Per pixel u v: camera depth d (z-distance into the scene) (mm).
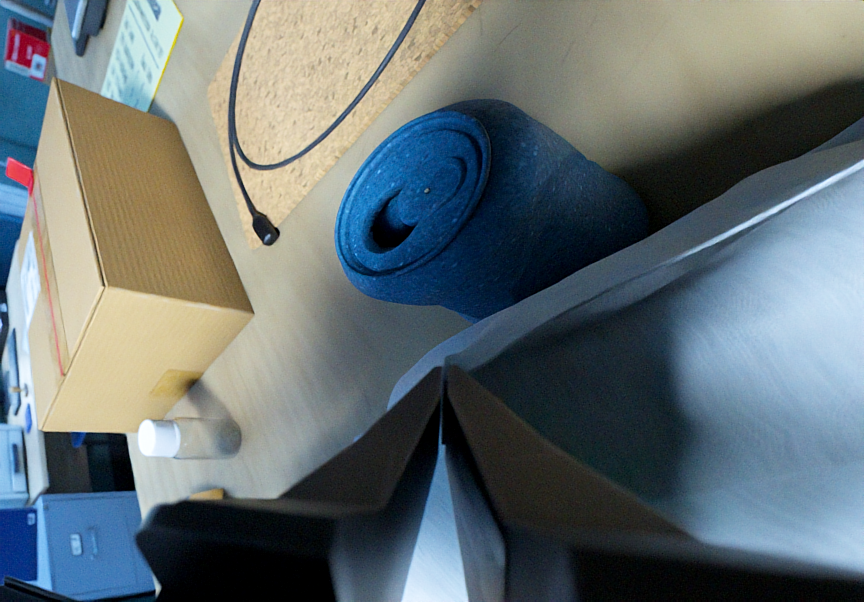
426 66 243
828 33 134
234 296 371
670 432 83
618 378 88
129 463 2572
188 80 467
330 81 297
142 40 562
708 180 155
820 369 73
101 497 1768
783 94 142
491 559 61
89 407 460
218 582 61
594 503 53
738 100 149
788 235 82
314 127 309
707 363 81
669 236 103
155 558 65
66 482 2214
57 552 1599
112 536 1715
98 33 716
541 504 56
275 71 344
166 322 357
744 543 75
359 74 277
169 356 402
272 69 347
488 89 216
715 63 154
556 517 53
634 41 172
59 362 404
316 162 308
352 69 281
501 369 101
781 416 75
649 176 168
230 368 402
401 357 256
